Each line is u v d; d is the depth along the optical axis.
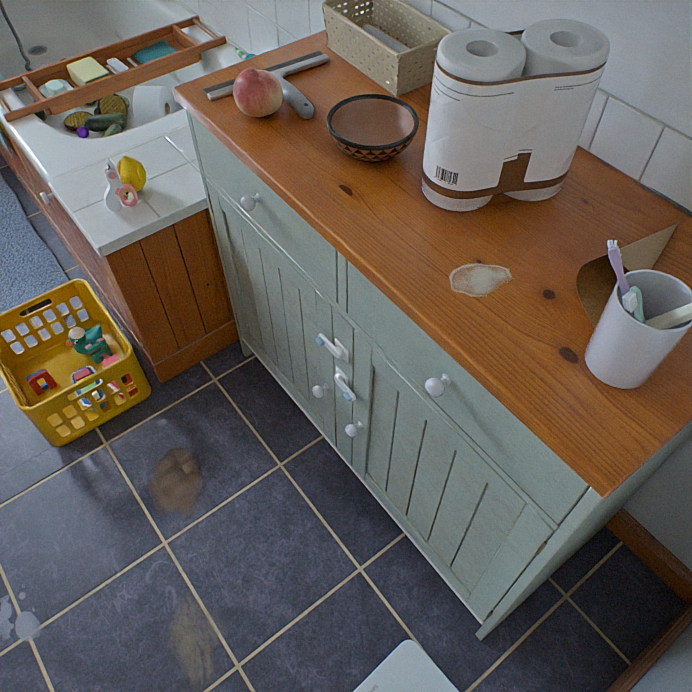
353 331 1.064
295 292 1.218
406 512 1.353
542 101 0.799
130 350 1.589
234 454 1.636
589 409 0.723
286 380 1.587
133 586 1.434
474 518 1.060
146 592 1.426
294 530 1.512
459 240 0.894
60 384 1.767
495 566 1.073
